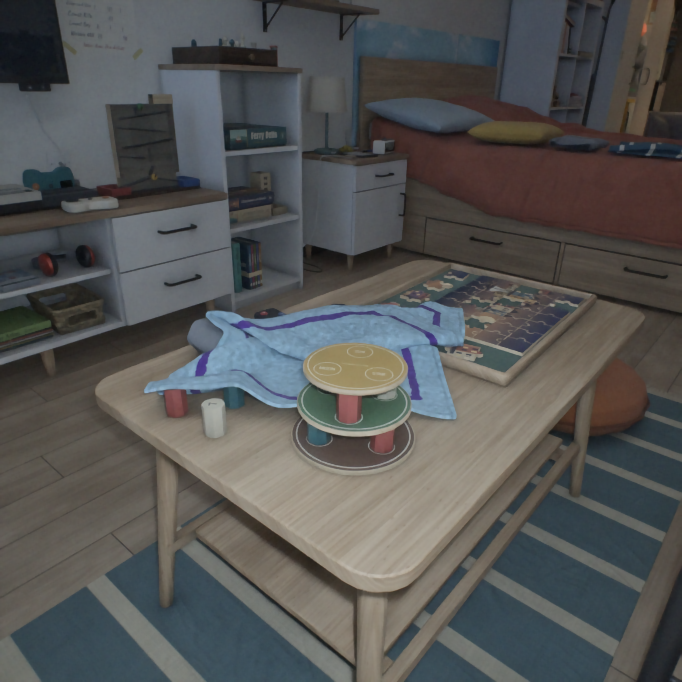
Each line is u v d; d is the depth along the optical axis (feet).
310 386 2.280
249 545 2.992
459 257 9.567
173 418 2.361
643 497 4.215
